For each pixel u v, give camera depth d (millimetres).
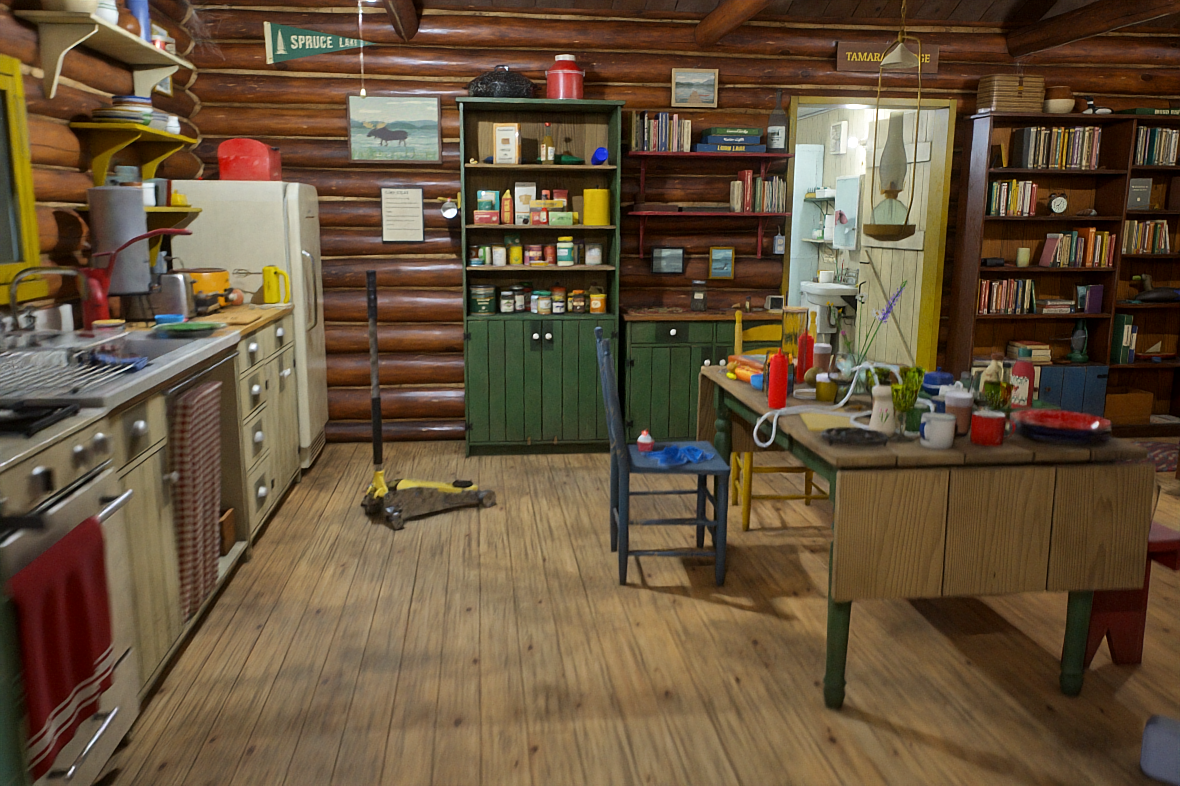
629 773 2279
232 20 5027
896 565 2381
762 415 3129
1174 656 2907
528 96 4987
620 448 3332
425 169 5331
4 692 992
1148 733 2267
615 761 2329
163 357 2813
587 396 5238
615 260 5129
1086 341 5696
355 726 2480
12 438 1900
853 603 3290
